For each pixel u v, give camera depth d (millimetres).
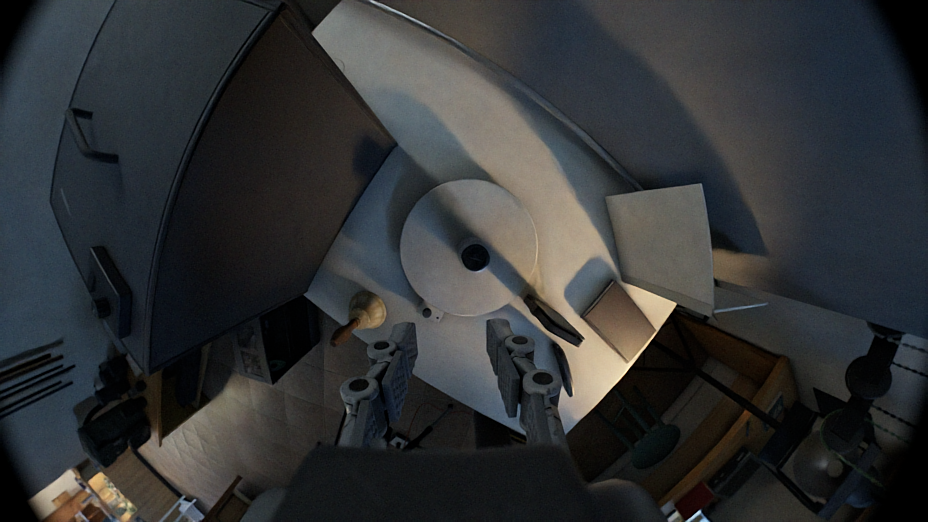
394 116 449
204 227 161
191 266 164
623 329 492
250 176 184
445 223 438
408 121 451
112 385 629
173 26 96
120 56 94
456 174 465
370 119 315
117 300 112
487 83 440
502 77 398
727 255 338
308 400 1317
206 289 197
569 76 302
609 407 1328
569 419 543
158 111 107
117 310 114
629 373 1293
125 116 105
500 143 457
